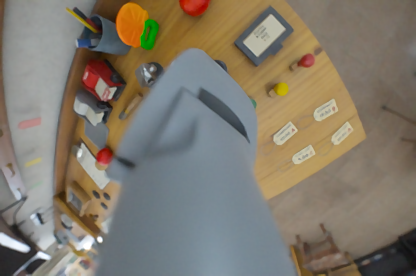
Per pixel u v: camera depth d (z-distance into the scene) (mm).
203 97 83
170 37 267
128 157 60
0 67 135
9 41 131
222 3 219
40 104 275
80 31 232
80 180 603
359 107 774
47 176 519
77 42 196
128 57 305
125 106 361
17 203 407
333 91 229
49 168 496
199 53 87
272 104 274
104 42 220
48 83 258
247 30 218
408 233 959
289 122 276
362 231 1146
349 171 963
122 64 315
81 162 526
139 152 58
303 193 1156
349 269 1161
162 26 260
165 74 61
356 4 535
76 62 270
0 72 140
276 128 290
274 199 1256
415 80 556
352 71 707
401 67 570
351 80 730
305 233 1341
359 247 1248
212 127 55
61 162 525
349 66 702
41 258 925
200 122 53
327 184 1062
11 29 123
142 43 246
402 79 593
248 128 94
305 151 289
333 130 256
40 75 226
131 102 327
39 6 134
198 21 243
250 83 269
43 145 381
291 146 295
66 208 719
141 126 54
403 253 957
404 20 454
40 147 372
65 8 157
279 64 240
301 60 190
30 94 232
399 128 710
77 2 178
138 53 296
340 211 1126
